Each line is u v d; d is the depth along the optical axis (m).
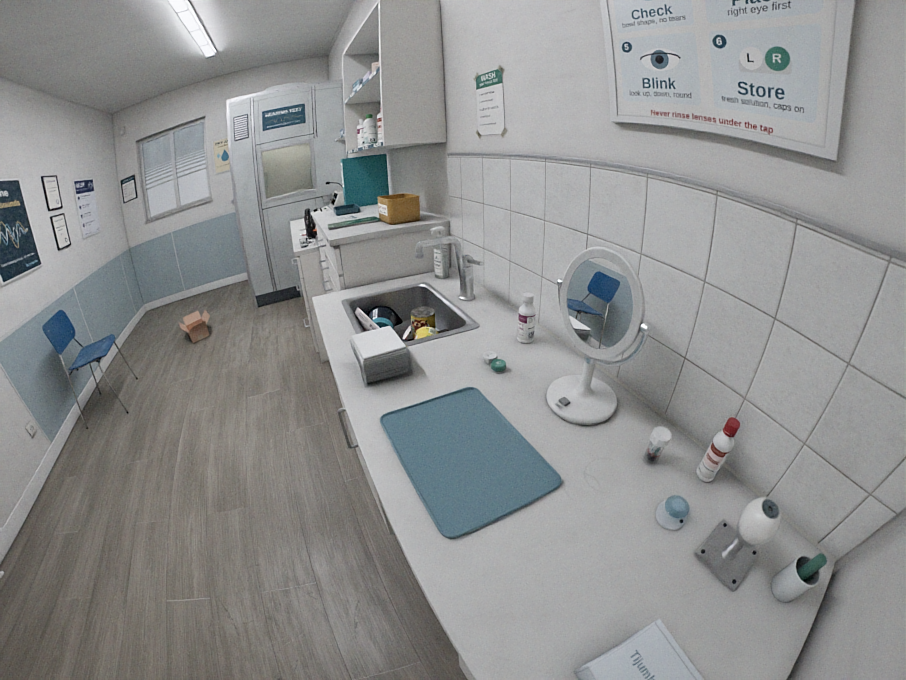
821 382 0.281
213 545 1.031
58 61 0.824
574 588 0.349
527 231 0.912
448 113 1.118
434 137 1.161
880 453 0.182
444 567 0.399
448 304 1.108
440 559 0.411
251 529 1.143
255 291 3.054
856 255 0.203
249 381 2.072
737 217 0.379
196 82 2.499
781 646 0.166
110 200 2.393
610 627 0.285
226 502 1.244
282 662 0.660
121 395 1.861
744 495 0.401
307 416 1.792
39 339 1.233
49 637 0.393
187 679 0.495
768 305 0.363
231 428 1.678
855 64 0.124
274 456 1.525
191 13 1.120
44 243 1.305
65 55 0.819
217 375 2.130
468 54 0.881
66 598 0.540
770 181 0.305
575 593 0.342
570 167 0.695
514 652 0.280
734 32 0.231
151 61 1.516
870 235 0.181
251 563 0.999
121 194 2.622
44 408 1.177
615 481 0.500
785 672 0.139
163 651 0.548
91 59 1.013
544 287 0.910
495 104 0.863
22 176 0.974
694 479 0.465
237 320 2.902
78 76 1.093
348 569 1.040
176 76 2.080
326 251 1.521
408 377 0.787
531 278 0.953
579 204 0.709
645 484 0.482
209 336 2.653
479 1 0.715
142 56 1.362
